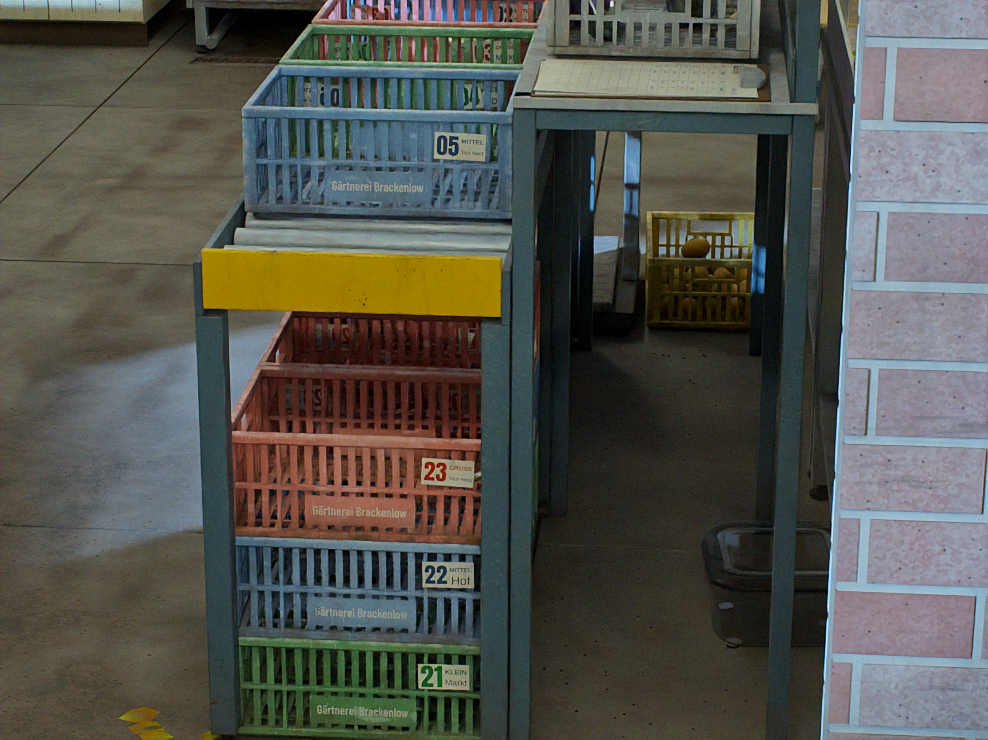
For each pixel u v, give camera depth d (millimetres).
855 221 2509
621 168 6987
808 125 3317
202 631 4099
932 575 2627
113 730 3766
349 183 3702
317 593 3980
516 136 3356
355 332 4523
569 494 4675
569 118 3345
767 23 3819
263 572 3895
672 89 3361
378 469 3585
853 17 4491
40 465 4807
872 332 2546
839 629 2657
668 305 5589
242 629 3679
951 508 2601
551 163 4354
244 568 3753
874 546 2622
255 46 8554
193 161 7045
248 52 8459
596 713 3825
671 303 5588
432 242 3643
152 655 4013
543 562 4372
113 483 4720
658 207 6598
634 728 3778
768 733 3614
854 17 4491
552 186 4368
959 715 2677
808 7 3266
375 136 3965
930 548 2617
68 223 6430
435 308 3440
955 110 2463
